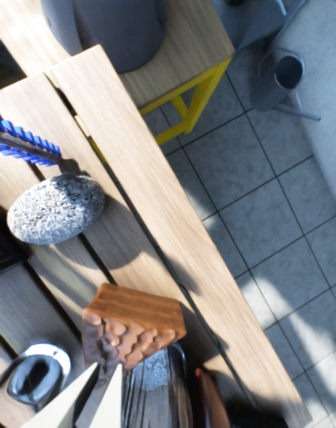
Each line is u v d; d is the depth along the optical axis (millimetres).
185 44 403
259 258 1083
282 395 291
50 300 234
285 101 1020
